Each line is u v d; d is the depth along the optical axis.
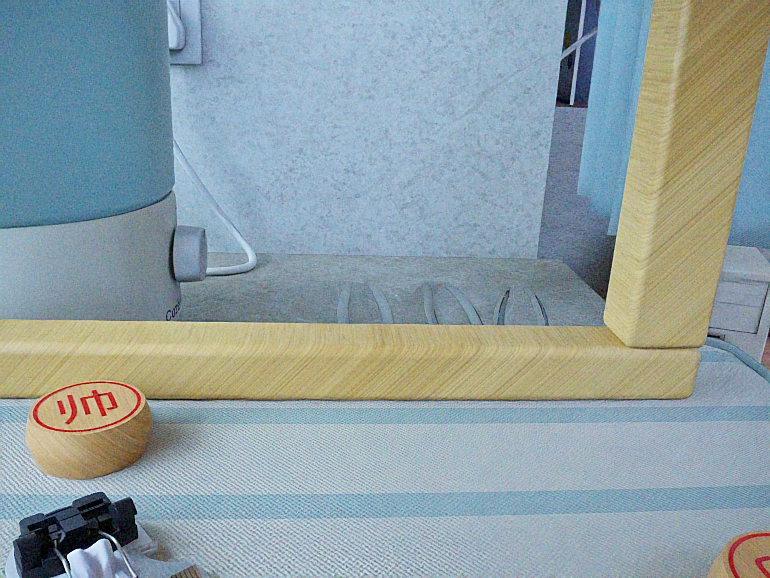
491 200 0.577
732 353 0.320
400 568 0.173
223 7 0.509
